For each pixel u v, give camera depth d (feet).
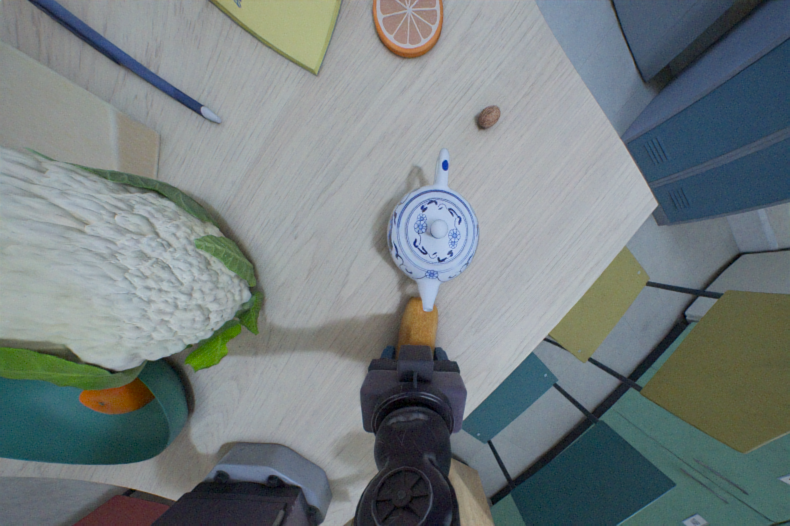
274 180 0.675
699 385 1.271
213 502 0.787
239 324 0.674
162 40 0.533
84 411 0.809
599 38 2.341
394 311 0.861
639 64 2.428
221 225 0.700
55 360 0.345
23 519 1.405
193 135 0.601
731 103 1.789
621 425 3.623
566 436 4.591
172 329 0.453
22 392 0.731
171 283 0.428
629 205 0.795
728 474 2.305
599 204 0.787
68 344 0.358
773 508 2.067
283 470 0.933
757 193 2.086
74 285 0.335
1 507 1.410
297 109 0.612
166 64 0.546
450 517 0.233
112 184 0.406
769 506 2.081
